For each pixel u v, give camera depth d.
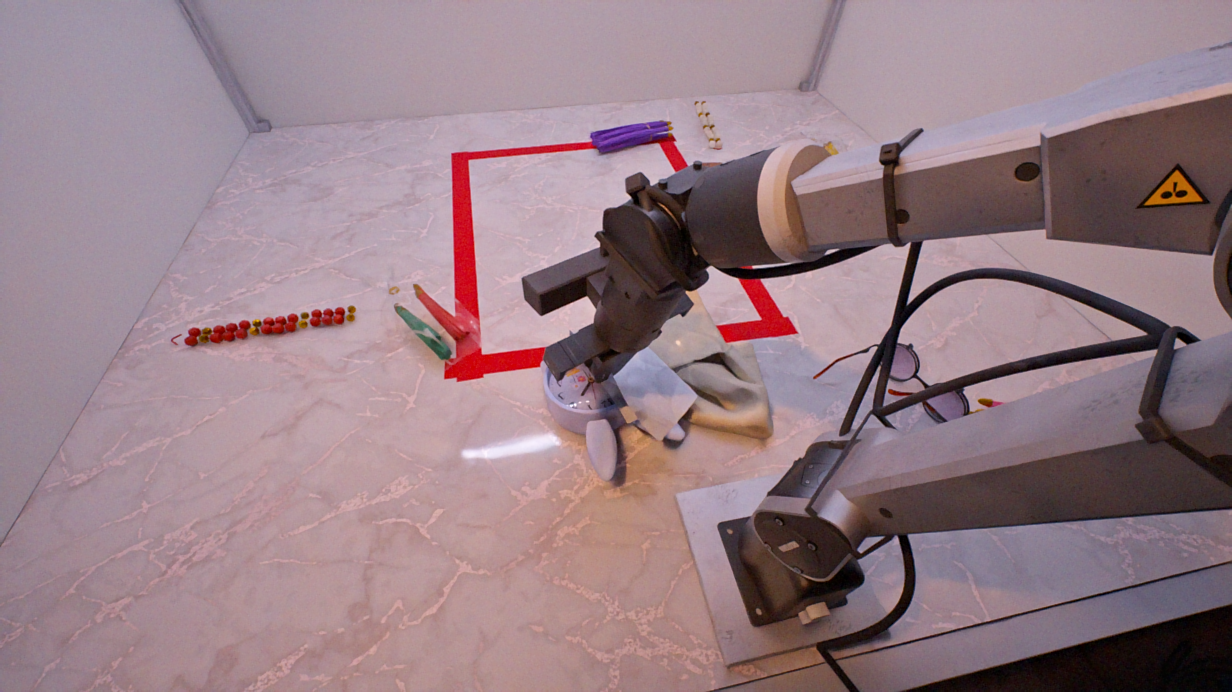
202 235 0.763
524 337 0.628
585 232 0.778
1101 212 0.137
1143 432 0.156
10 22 0.530
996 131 0.155
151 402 0.556
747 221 0.228
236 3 0.845
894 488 0.255
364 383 0.577
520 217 0.803
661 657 0.397
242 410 0.550
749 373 0.559
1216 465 0.149
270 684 0.383
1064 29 0.637
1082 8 0.614
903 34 0.888
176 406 0.553
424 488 0.491
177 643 0.400
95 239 0.596
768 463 0.513
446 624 0.411
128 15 0.703
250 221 0.789
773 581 0.384
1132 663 0.996
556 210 0.818
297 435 0.529
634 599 0.425
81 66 0.612
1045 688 0.966
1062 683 0.972
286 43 0.902
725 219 0.238
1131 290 0.606
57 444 0.514
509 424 0.541
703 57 1.067
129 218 0.652
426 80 0.994
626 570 0.441
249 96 0.955
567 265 0.415
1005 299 0.684
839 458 0.310
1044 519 0.202
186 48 0.824
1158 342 0.186
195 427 0.535
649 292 0.292
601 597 0.426
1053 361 0.224
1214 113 0.114
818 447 0.360
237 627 0.408
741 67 1.100
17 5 0.540
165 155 0.737
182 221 0.753
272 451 0.516
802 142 0.221
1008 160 0.150
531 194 0.849
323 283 0.692
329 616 0.414
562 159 0.931
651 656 0.397
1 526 0.453
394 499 0.483
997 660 0.401
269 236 0.763
